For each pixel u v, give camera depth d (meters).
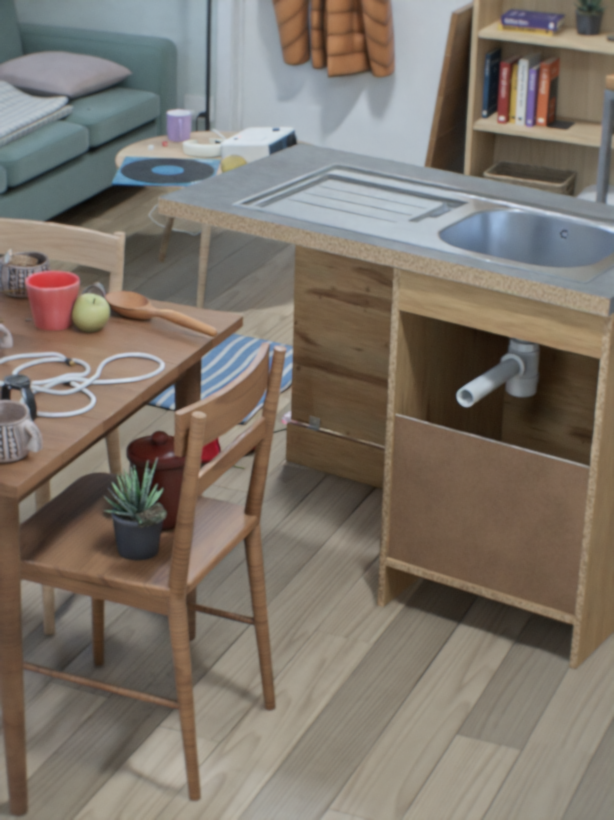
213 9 6.946
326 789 3.540
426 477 4.030
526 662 3.998
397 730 3.738
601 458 3.783
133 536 3.397
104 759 3.608
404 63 6.815
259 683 3.890
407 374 4.023
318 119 7.033
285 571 4.351
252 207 4.073
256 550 3.642
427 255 3.815
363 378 4.711
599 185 4.983
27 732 3.685
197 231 6.707
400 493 4.083
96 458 4.895
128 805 3.469
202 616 4.143
